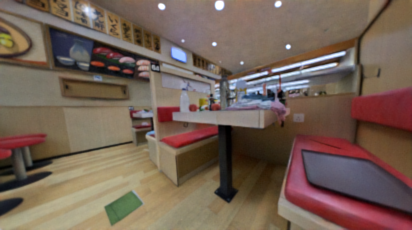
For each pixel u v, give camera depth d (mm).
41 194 887
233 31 2691
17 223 645
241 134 1547
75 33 1707
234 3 1975
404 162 440
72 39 1699
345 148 649
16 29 1353
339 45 912
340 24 2568
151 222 637
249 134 1460
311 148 670
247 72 1505
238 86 811
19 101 1394
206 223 621
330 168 443
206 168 1217
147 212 705
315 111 981
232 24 2467
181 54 3164
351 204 283
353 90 852
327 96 919
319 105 959
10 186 975
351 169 429
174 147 897
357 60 878
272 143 1266
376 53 646
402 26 475
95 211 719
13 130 1361
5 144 930
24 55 1402
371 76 631
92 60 1873
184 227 604
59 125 1631
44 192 910
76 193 890
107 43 1995
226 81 726
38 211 727
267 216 648
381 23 611
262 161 1329
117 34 2108
